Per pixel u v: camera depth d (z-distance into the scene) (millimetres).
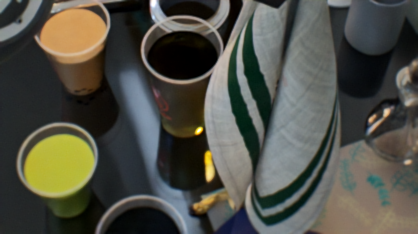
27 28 347
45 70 1063
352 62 1070
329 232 917
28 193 951
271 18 586
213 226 922
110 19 1117
